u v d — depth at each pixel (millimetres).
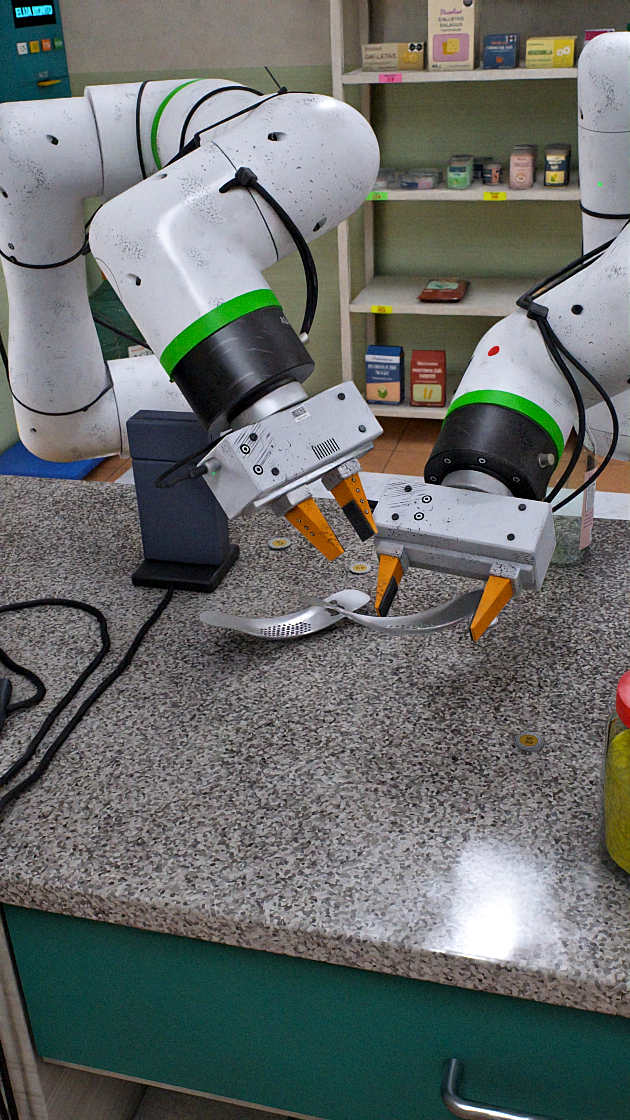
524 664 994
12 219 1226
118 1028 863
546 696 949
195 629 1074
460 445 894
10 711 967
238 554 1203
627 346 855
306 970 775
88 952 830
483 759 878
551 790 841
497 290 3764
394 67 3416
